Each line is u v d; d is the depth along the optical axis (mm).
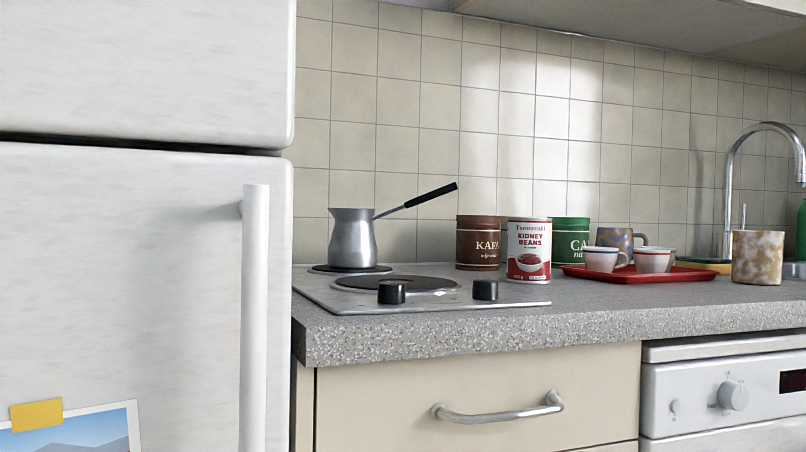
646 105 1534
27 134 498
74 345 493
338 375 635
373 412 652
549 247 991
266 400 556
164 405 522
